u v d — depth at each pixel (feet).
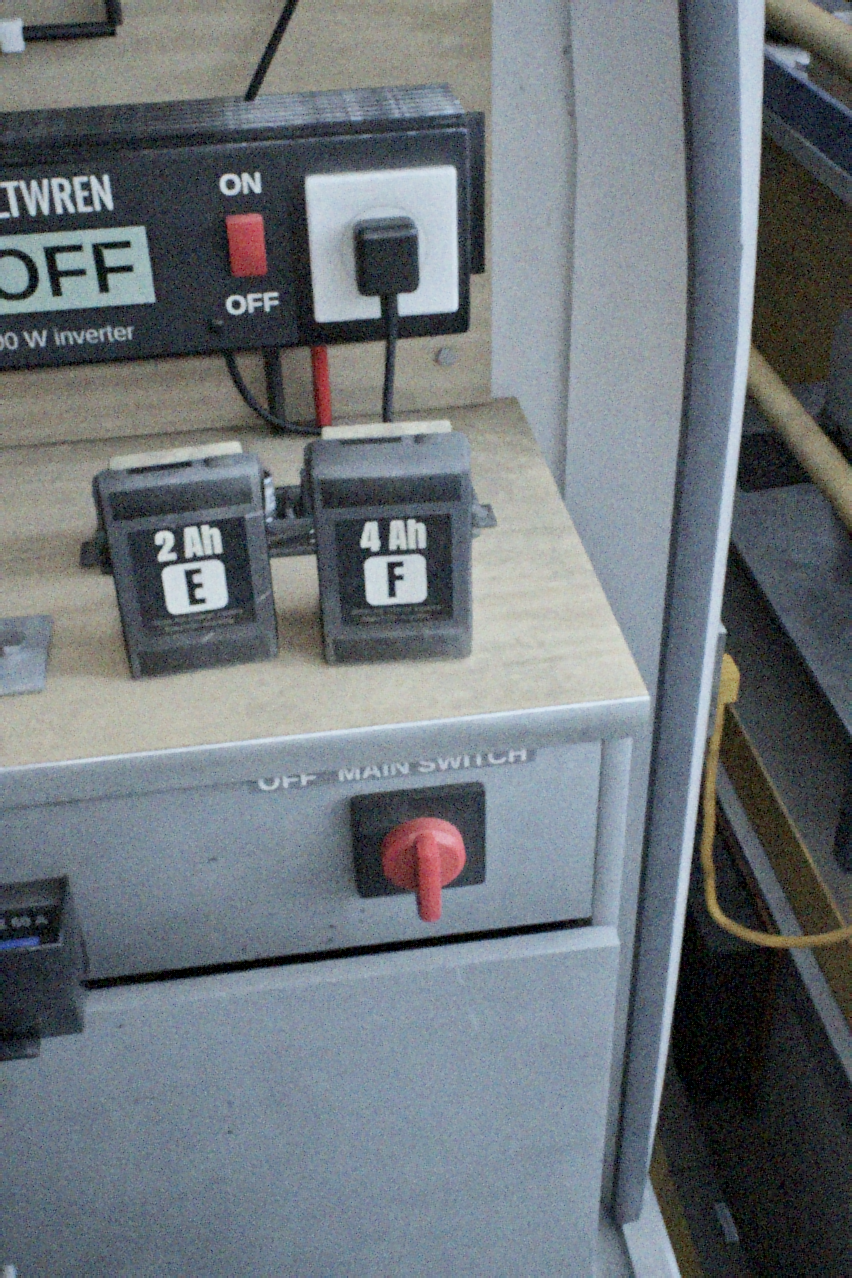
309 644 2.418
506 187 2.904
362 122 2.537
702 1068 6.146
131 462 2.180
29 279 2.588
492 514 2.731
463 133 2.550
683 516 3.055
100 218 2.543
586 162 2.846
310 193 2.541
